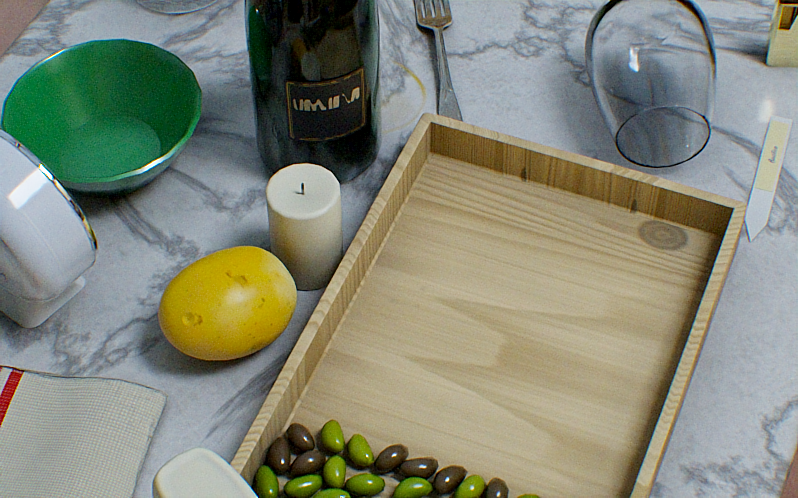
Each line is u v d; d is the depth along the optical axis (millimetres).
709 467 988
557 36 1234
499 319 1053
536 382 1021
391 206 1090
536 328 1048
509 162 1123
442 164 1140
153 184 1142
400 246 1093
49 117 1153
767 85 1198
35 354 1049
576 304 1060
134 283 1086
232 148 1163
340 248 1071
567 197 1119
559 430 998
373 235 1069
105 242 1109
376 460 974
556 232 1099
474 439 995
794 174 1141
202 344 1002
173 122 1147
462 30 1239
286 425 1002
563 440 993
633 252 1087
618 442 991
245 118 1182
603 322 1050
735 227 1058
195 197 1134
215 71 1214
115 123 1170
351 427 1001
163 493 813
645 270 1077
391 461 970
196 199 1133
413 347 1040
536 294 1065
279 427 993
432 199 1119
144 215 1124
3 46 1265
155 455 999
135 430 998
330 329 1037
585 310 1057
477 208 1113
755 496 974
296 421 1005
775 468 988
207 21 1249
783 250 1097
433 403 1012
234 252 1023
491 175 1133
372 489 960
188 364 1043
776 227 1110
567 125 1174
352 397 1016
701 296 1063
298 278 1070
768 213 1117
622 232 1098
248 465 955
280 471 972
